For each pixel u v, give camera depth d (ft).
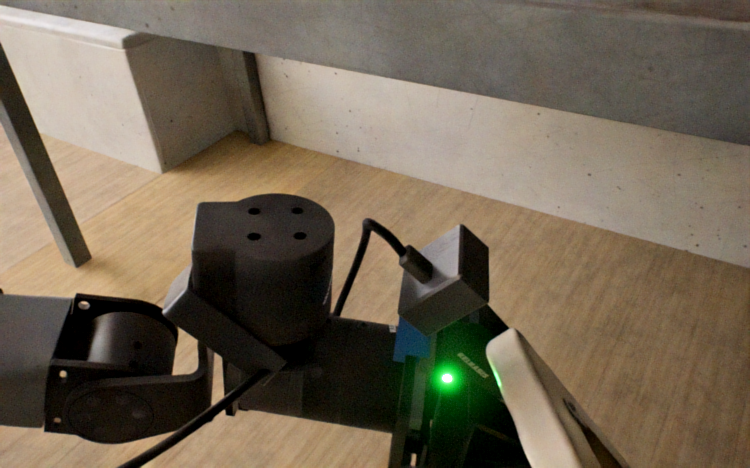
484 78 1.372
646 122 1.227
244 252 0.978
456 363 1.278
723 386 2.288
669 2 1.642
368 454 2.160
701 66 1.119
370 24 1.461
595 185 3.006
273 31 1.640
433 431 1.110
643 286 2.747
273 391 1.137
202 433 2.277
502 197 3.349
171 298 1.034
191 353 2.604
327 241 1.023
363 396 1.123
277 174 3.748
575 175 3.037
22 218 3.542
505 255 2.985
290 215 1.075
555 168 3.077
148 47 3.517
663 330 2.530
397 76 1.498
